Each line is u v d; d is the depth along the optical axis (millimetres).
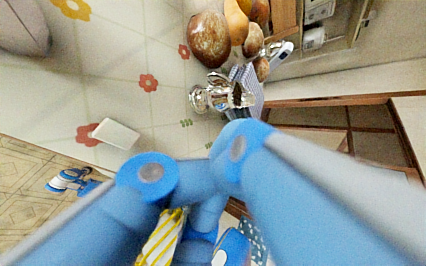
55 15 89
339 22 1292
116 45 124
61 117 98
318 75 1817
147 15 144
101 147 123
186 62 201
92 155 117
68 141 103
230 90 164
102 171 187
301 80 1935
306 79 1893
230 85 153
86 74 108
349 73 1556
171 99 186
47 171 453
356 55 1450
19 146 396
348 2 1149
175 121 196
